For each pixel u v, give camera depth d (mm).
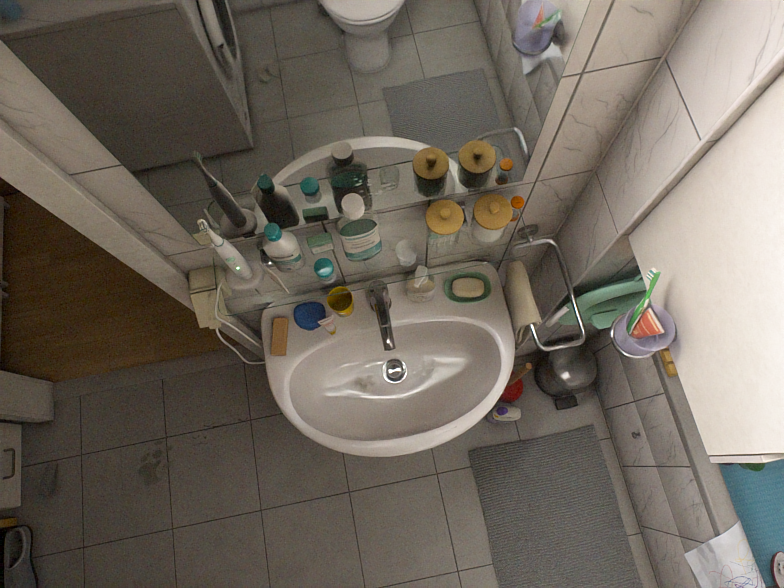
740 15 599
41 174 702
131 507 2049
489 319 1329
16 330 2284
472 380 1407
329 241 1005
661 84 771
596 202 1061
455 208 959
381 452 1247
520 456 2029
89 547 2013
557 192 1102
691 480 1517
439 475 2029
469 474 2025
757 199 658
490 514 1974
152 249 970
